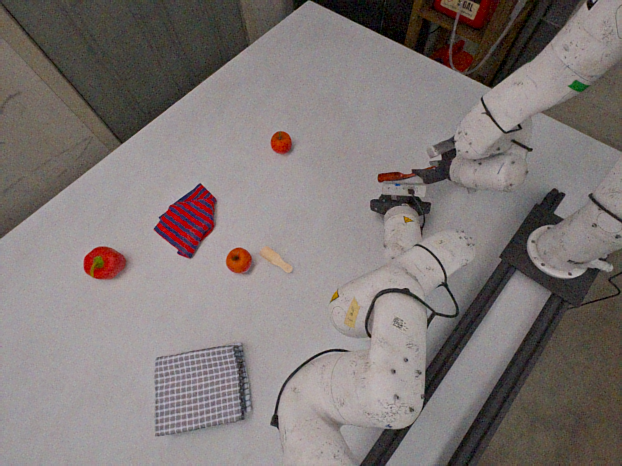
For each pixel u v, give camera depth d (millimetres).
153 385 706
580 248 623
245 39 1876
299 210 859
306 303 759
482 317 693
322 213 852
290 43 1128
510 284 747
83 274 823
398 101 991
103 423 682
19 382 726
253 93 1042
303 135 960
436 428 642
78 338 758
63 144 1503
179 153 962
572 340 1451
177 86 1744
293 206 865
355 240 815
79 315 780
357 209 850
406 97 996
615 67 1460
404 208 697
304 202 868
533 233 745
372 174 891
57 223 889
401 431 618
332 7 1625
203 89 1063
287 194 882
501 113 515
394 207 710
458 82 1008
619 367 1396
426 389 649
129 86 1559
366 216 840
